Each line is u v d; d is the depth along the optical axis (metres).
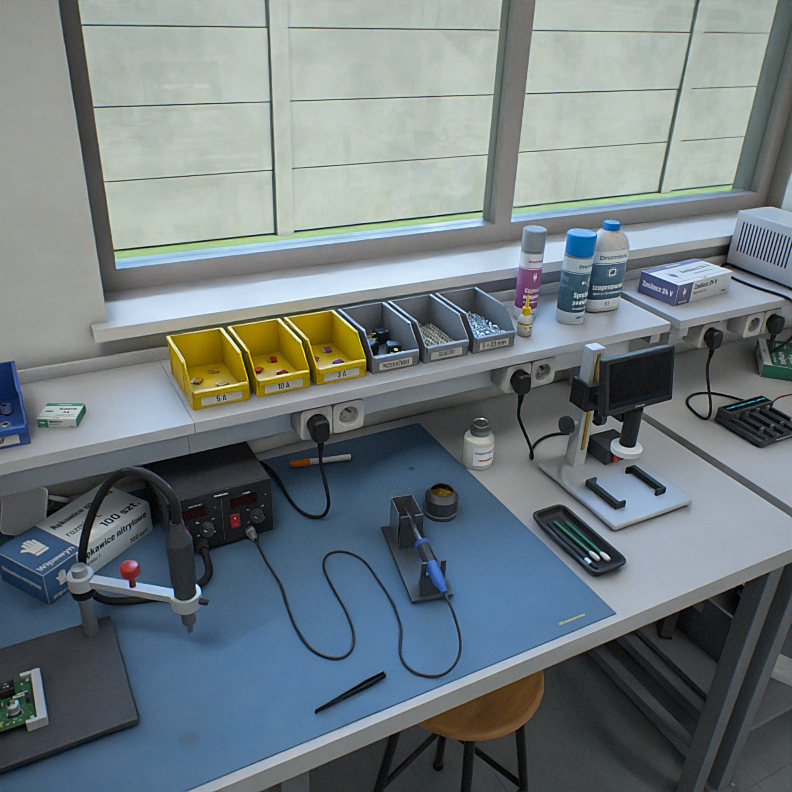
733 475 1.737
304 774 1.146
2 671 1.139
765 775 2.070
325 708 1.125
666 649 2.171
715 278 1.911
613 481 1.642
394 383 1.467
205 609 1.290
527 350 1.608
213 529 1.379
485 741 2.127
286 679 1.169
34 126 1.247
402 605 1.317
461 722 1.471
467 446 1.673
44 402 1.339
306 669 1.188
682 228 2.166
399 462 1.702
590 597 1.352
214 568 1.378
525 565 1.419
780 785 2.046
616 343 1.812
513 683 1.558
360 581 1.364
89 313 1.422
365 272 1.742
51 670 1.144
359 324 1.606
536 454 1.757
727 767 1.965
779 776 2.069
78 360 1.430
